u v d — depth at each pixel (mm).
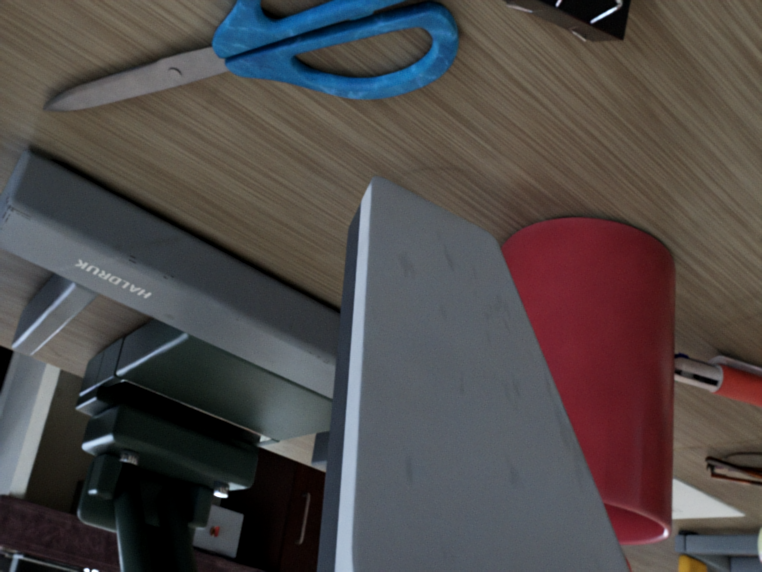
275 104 284
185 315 404
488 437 73
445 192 313
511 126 268
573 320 291
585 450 273
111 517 600
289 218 358
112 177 358
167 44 267
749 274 320
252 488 2674
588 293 293
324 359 422
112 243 356
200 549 2226
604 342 286
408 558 58
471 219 327
